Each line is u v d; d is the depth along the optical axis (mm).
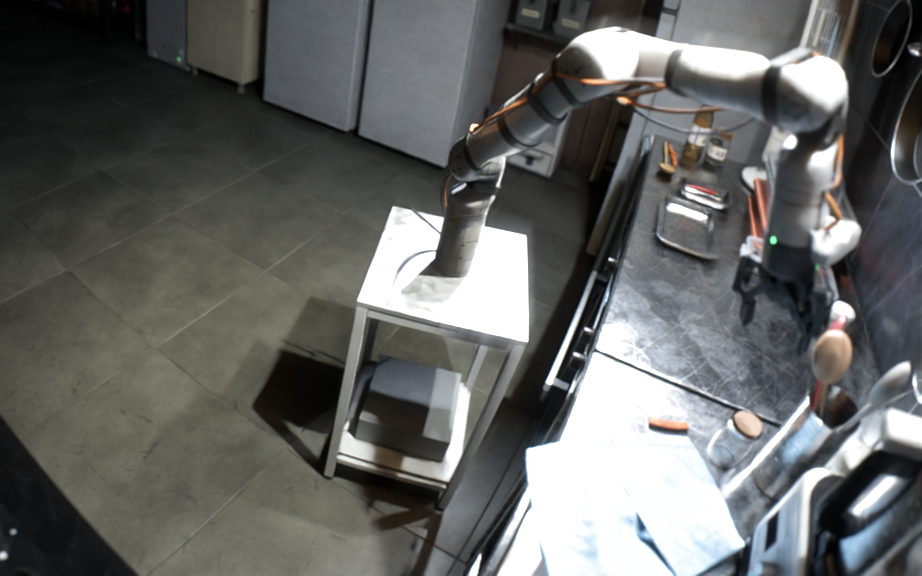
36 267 2147
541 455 645
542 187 3068
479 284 1179
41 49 4714
